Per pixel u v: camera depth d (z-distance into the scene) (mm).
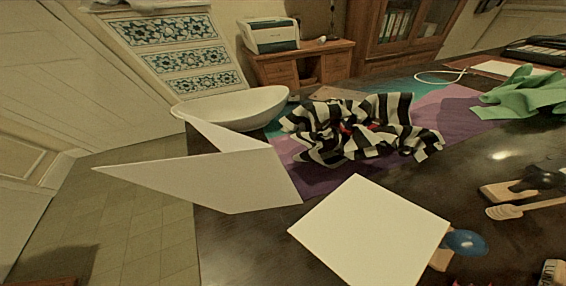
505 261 172
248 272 172
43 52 993
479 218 204
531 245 182
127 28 844
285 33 1147
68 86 1154
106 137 1524
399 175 253
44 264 953
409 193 231
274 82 1413
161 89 1398
